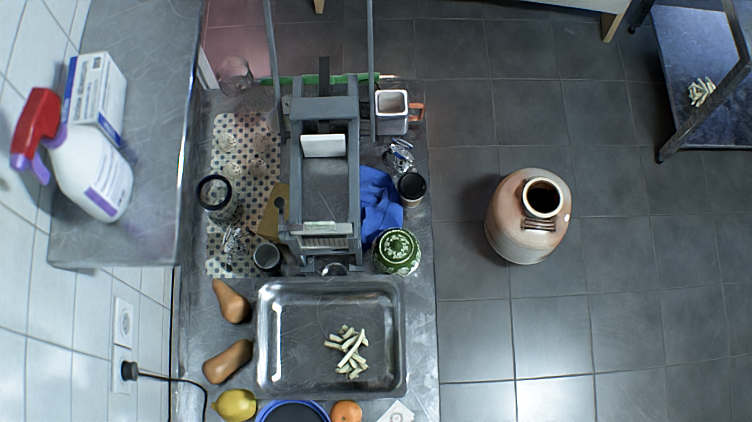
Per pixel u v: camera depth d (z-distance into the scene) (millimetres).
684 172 2560
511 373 2313
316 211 1400
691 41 2538
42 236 841
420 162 1624
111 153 801
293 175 1378
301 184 1407
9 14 721
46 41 840
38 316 813
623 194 2529
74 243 855
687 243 2463
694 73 2487
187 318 1485
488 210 2251
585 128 2620
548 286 2414
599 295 2401
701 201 2520
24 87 782
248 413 1379
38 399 784
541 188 2149
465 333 2361
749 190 2536
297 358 1473
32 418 758
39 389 792
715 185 2542
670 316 2371
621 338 2348
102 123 834
